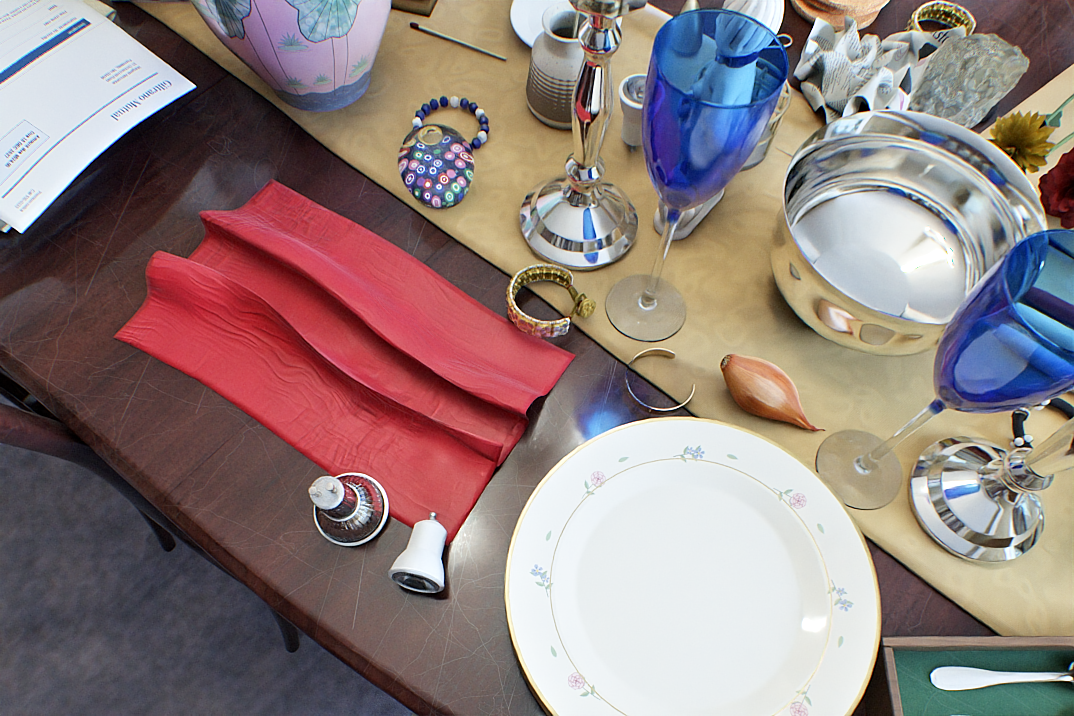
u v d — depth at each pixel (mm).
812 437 521
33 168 527
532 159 602
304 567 479
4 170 522
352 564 481
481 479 503
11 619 1203
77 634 1199
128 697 1167
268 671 1189
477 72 634
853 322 474
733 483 475
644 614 448
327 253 562
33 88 539
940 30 674
